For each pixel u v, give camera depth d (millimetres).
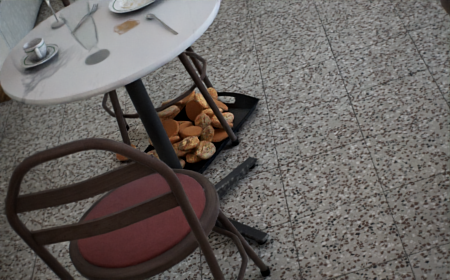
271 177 2892
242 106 3316
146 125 2608
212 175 3022
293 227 2642
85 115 3729
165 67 3839
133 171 1780
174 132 3207
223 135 3159
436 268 2302
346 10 3683
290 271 2488
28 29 4698
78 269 2074
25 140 3734
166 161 2678
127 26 2429
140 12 2479
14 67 2471
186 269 2656
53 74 2336
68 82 2261
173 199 1855
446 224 2424
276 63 3518
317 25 3664
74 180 3319
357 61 3311
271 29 3783
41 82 2321
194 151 3113
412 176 2644
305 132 3040
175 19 2353
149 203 1851
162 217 2096
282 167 2917
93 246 2102
